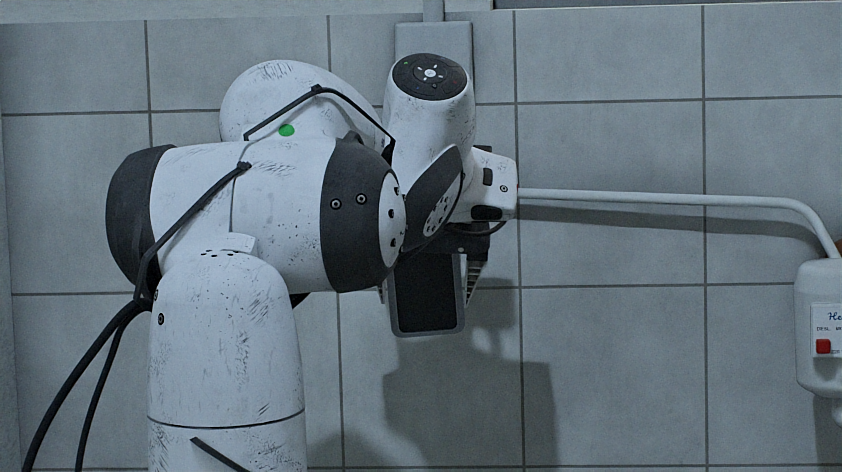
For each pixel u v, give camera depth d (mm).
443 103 1820
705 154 2164
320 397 2239
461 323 2132
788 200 2130
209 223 1421
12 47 2214
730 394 2198
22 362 2263
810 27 2136
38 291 2250
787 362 2188
